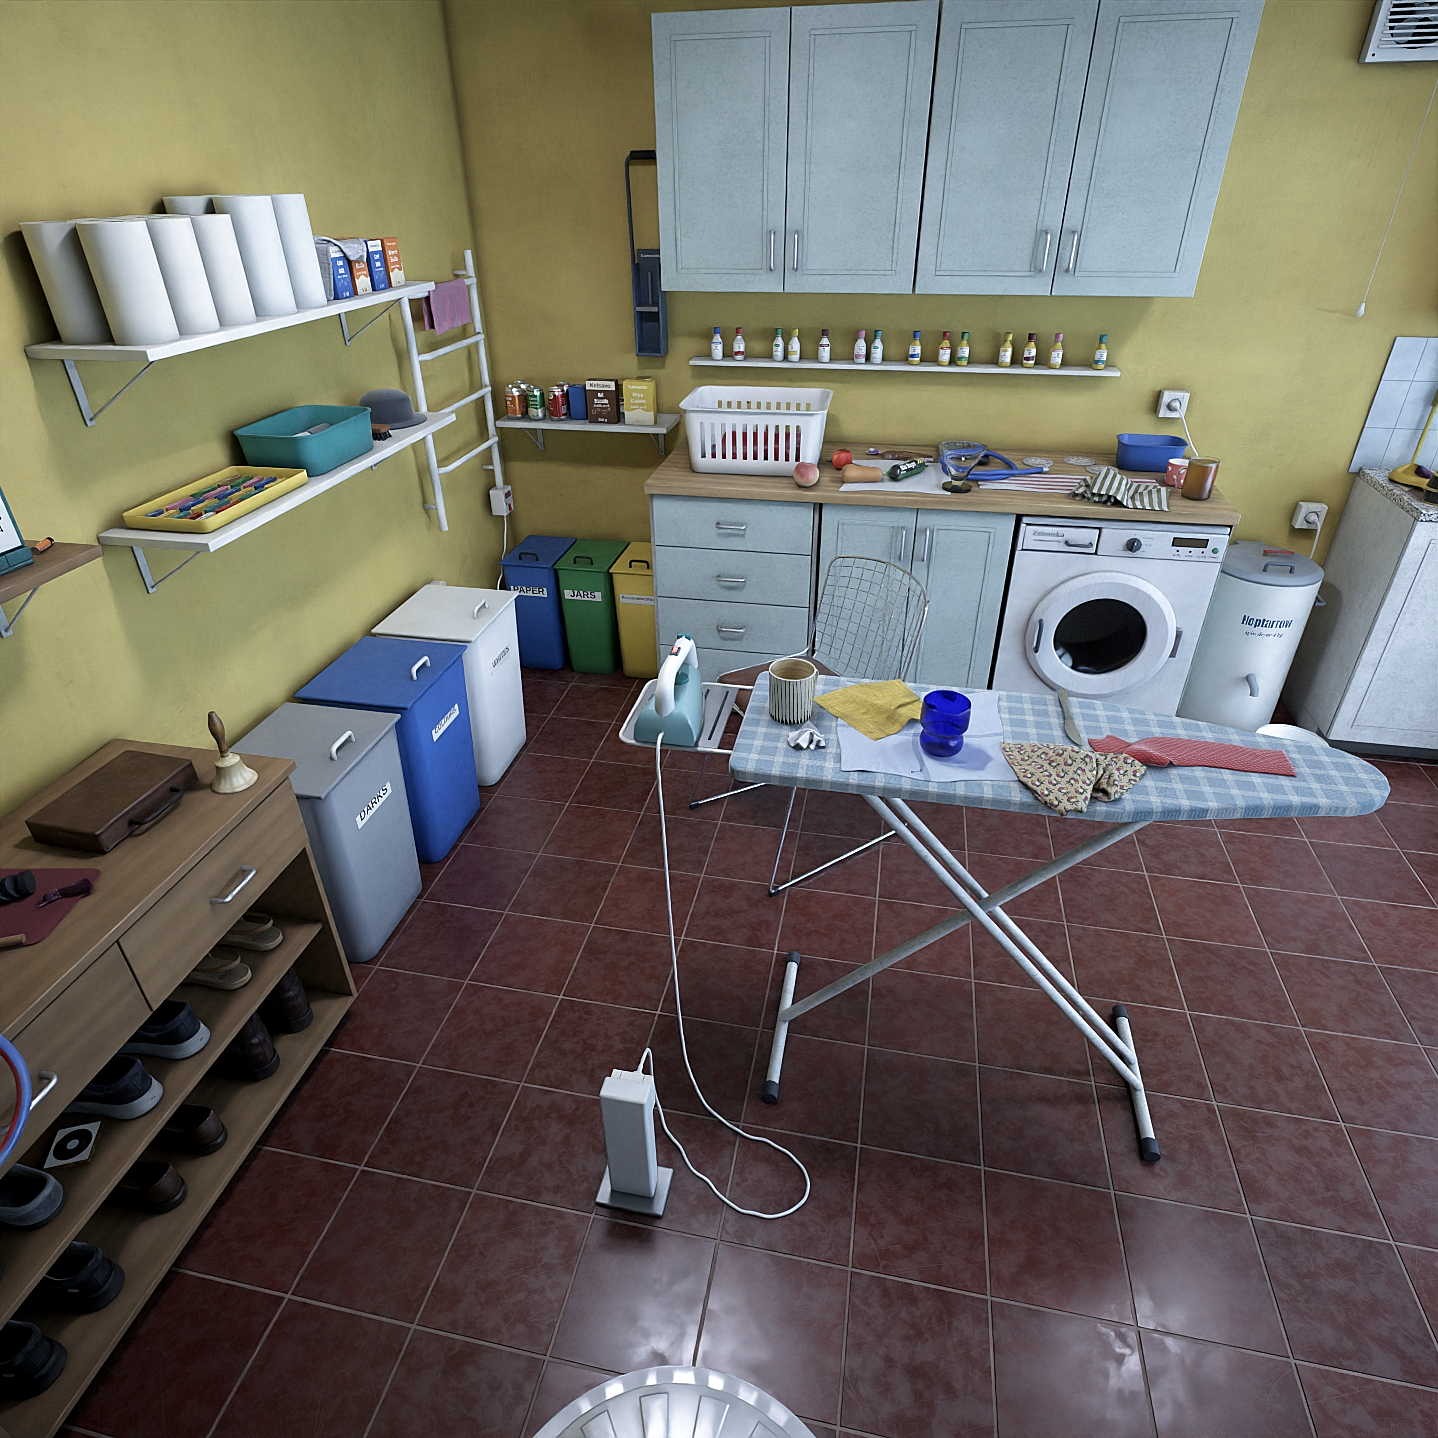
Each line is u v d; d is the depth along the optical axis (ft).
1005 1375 5.054
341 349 8.349
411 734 7.990
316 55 7.631
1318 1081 6.636
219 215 5.729
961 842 9.016
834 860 8.722
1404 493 9.117
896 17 7.929
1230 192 8.921
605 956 7.772
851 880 8.559
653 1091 5.660
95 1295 5.133
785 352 10.553
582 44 9.398
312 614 8.305
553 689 11.762
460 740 8.909
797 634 10.227
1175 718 5.569
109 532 6.012
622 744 10.621
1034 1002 7.292
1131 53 7.728
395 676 8.226
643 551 11.729
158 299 5.328
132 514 6.110
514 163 10.110
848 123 8.402
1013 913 8.157
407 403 8.419
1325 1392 4.966
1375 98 8.341
